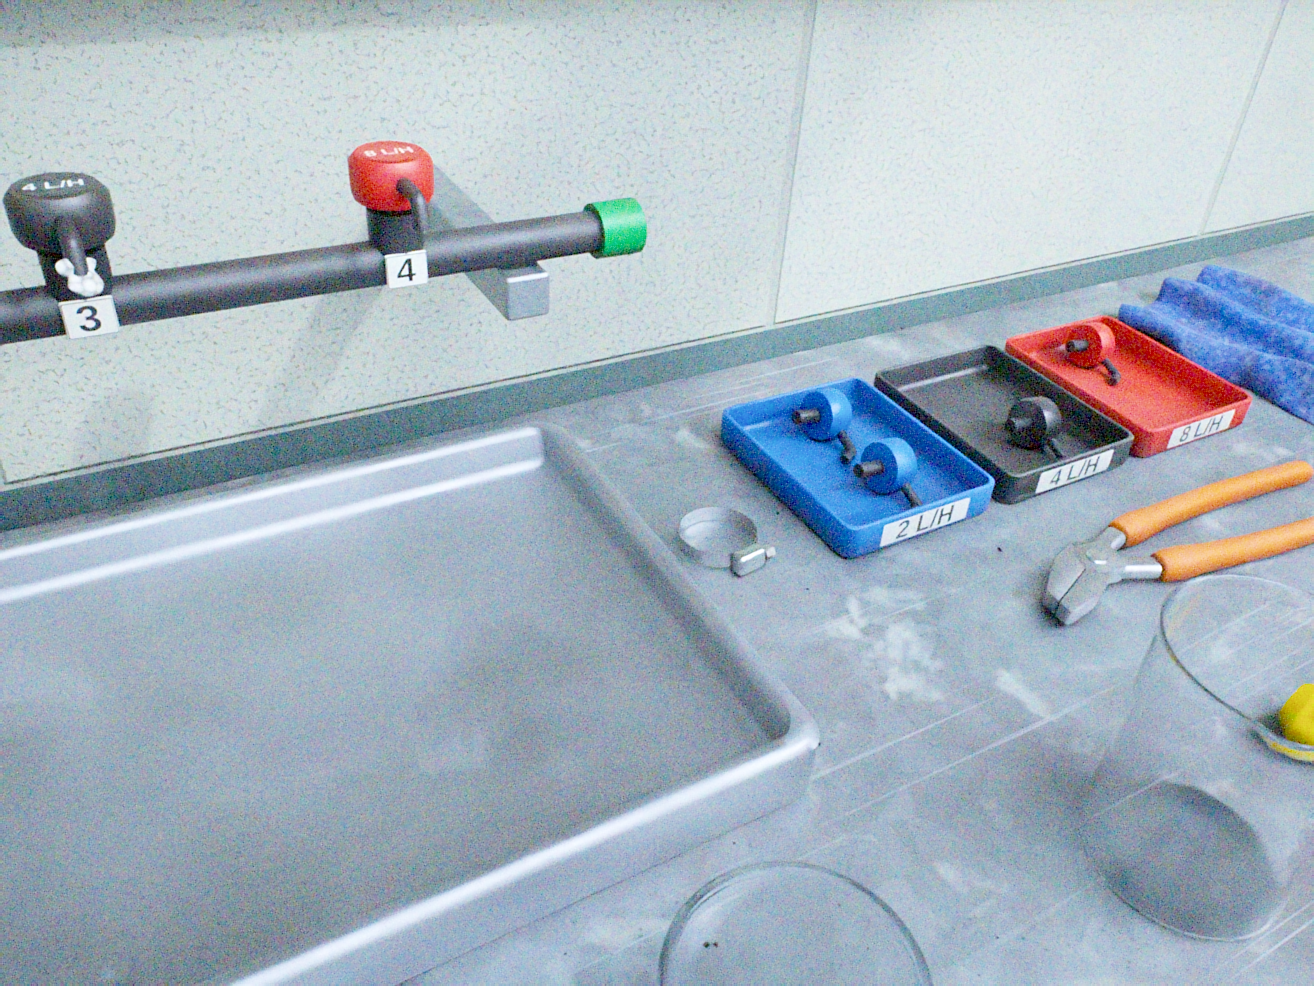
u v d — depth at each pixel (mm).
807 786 436
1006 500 620
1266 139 918
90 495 551
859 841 426
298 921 366
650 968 376
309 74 499
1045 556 587
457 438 570
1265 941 405
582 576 523
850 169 698
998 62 715
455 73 534
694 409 681
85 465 542
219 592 494
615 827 382
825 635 521
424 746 431
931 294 802
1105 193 845
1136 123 820
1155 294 888
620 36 568
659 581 503
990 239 803
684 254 665
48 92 450
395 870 385
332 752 425
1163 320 806
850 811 438
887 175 717
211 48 473
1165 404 729
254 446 584
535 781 422
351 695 450
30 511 540
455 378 627
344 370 588
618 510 532
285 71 493
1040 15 712
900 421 661
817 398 646
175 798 402
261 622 480
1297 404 740
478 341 622
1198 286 854
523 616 497
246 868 381
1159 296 869
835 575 559
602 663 477
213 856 384
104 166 476
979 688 501
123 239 495
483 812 408
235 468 585
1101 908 410
